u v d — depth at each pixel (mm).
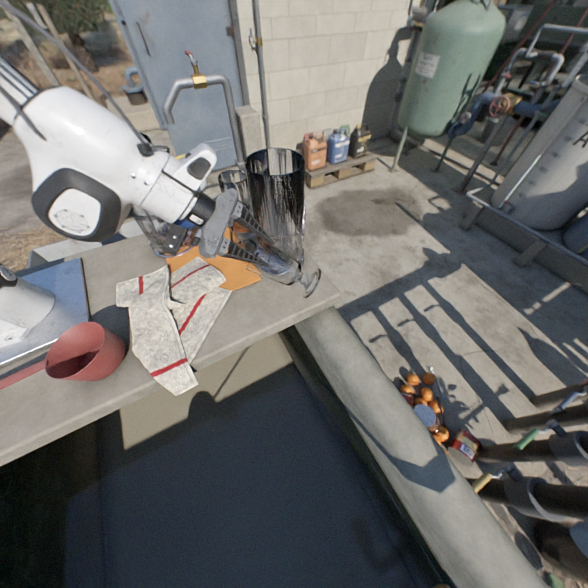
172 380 498
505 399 1209
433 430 1068
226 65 2013
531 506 599
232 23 1834
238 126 934
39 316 566
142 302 580
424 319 1488
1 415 459
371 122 2871
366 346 1380
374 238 1941
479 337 1414
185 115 2118
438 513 425
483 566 380
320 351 650
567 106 1406
